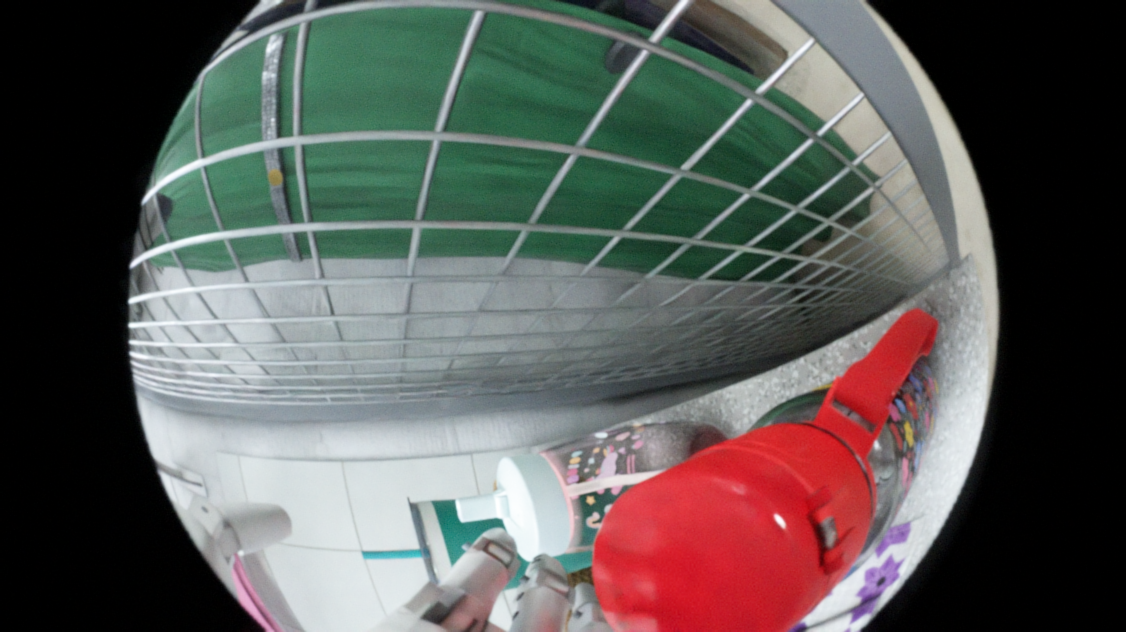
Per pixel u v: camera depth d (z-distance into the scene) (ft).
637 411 2.303
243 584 0.700
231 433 1.292
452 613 0.172
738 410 0.789
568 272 2.485
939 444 0.305
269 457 1.370
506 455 1.890
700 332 2.746
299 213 1.148
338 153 0.988
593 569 0.253
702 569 0.174
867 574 0.353
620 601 0.216
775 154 1.321
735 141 1.238
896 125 0.294
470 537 0.765
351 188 1.139
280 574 1.064
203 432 1.172
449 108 0.342
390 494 1.580
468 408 1.800
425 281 0.649
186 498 0.823
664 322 2.643
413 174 1.185
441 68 0.821
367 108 0.871
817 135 0.426
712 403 0.863
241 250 1.191
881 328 0.475
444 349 1.997
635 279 0.828
